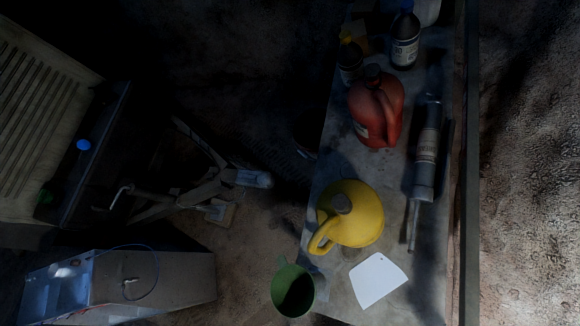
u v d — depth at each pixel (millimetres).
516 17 1343
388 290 665
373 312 663
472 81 636
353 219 583
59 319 1236
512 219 1069
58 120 1464
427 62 862
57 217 1304
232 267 1731
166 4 2100
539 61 1161
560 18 1116
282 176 1847
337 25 1731
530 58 1213
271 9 1873
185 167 2221
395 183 759
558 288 852
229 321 1608
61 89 1471
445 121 772
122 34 2454
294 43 1961
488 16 1443
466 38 700
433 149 703
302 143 1746
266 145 1997
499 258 1077
